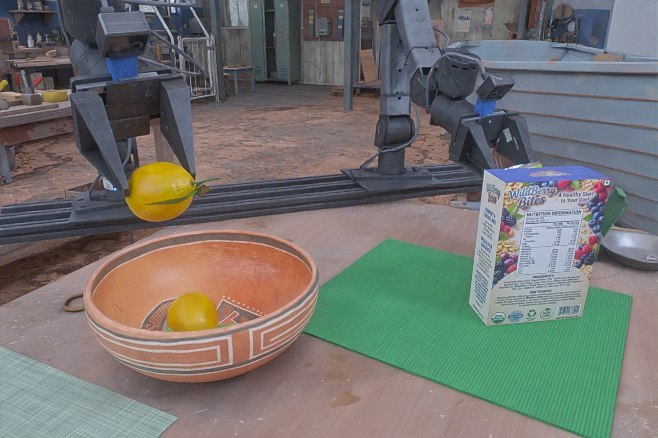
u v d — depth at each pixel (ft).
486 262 2.171
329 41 32.467
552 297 2.201
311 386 1.850
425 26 3.259
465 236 3.175
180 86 1.735
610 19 21.619
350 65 22.798
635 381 1.875
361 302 2.393
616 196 2.889
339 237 3.154
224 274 2.350
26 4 24.705
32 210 3.399
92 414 1.702
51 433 1.619
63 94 7.791
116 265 2.073
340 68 32.738
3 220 3.167
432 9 38.091
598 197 2.054
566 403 1.751
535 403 1.751
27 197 11.681
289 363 1.976
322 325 2.208
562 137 6.518
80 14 1.661
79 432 1.625
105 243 9.226
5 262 7.136
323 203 3.630
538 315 2.225
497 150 2.858
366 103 25.963
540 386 1.835
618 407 1.746
